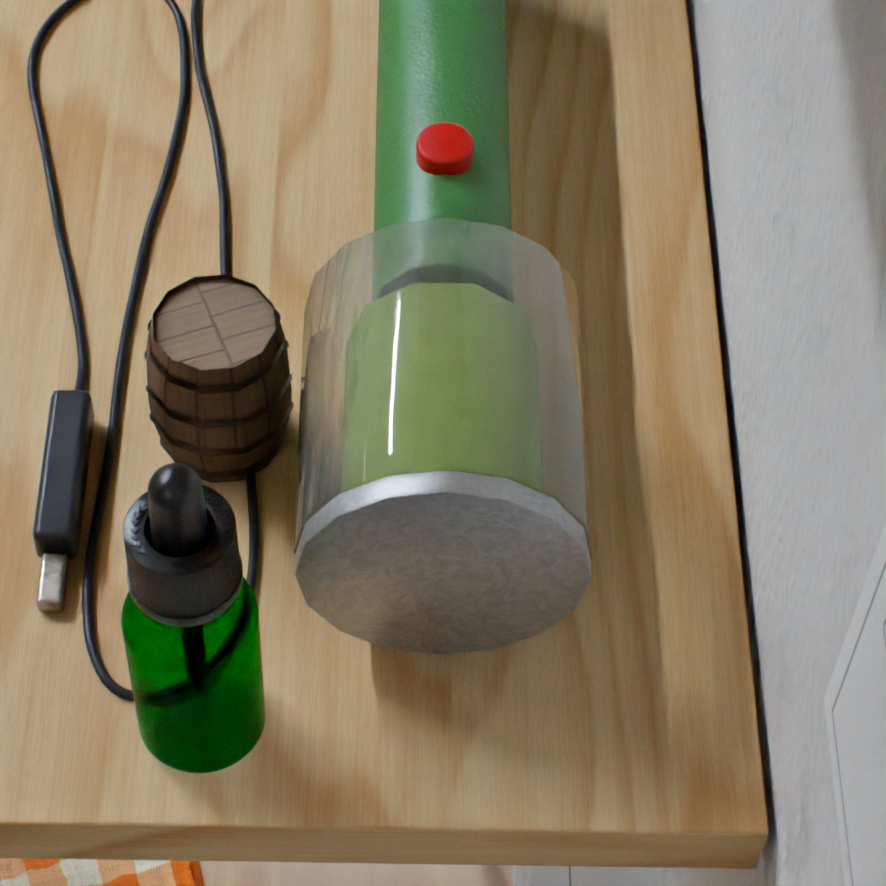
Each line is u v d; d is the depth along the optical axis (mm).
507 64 616
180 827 474
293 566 514
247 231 576
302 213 581
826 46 440
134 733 486
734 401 549
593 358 553
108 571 512
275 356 501
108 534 518
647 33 625
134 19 624
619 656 501
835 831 418
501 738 488
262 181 587
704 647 503
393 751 485
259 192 585
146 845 481
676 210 585
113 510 522
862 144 405
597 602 510
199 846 481
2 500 523
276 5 629
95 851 483
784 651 475
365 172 590
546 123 603
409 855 484
